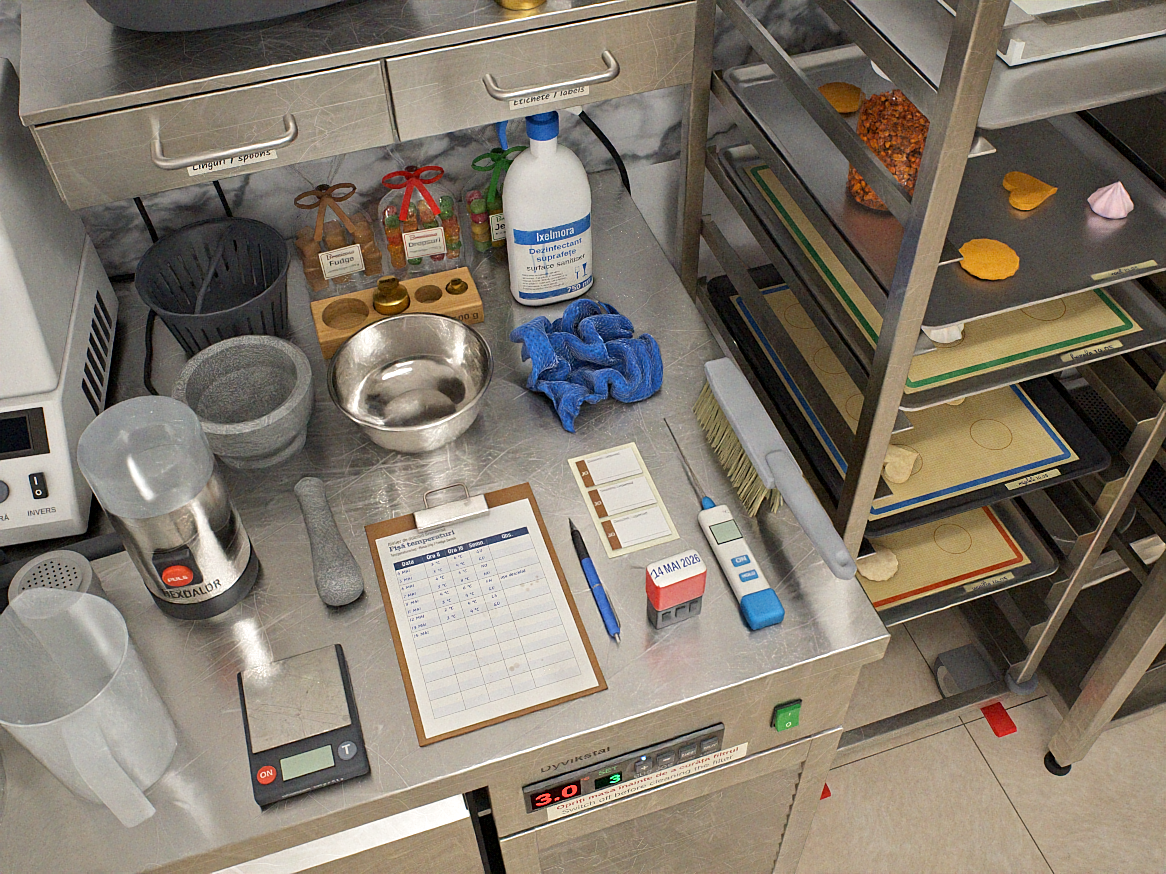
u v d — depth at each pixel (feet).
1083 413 4.394
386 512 3.499
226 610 3.256
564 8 3.135
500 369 3.902
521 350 3.829
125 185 3.084
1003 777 5.726
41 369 3.307
